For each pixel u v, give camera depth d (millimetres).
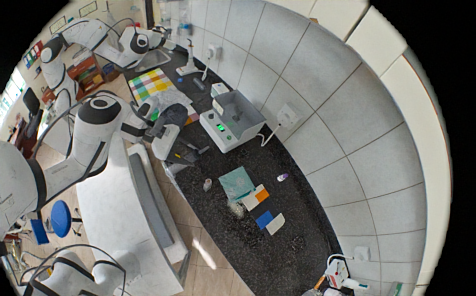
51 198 125
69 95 312
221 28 436
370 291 326
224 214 579
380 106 171
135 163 1198
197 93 736
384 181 249
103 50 255
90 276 222
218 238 549
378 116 194
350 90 236
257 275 524
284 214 616
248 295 1233
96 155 210
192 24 530
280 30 271
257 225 585
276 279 527
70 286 133
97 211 542
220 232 557
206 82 775
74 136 167
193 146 386
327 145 428
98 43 200
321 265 569
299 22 196
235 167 641
